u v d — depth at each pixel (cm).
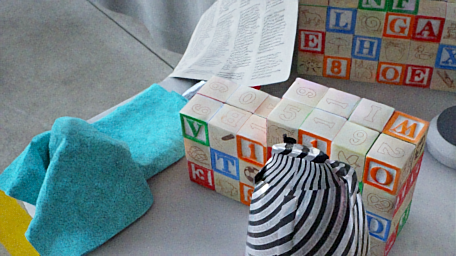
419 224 66.3
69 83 195.8
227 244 65.2
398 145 55.6
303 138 57.6
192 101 63.8
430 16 71.4
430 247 64.6
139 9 197.2
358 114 57.6
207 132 63.0
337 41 75.7
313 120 57.4
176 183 70.0
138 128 72.9
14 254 158.9
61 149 64.3
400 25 73.0
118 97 191.9
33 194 67.0
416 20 72.0
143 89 193.8
